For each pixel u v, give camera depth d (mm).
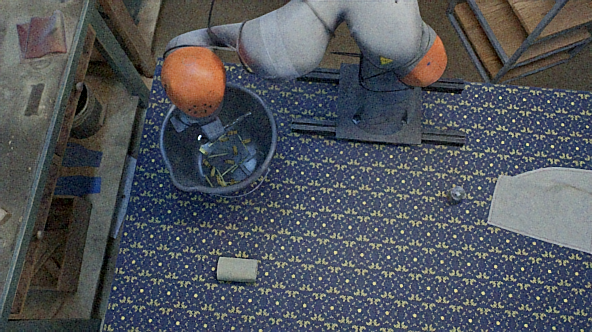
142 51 2304
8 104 1518
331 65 2532
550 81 2507
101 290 2168
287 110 1688
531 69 2457
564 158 1635
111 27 2439
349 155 1636
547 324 1466
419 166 1624
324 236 1548
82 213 2053
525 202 1584
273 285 1500
